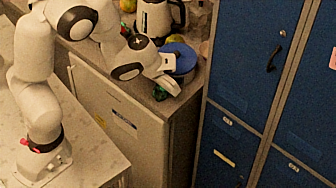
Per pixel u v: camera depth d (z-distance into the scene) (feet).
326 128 5.139
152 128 6.715
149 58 5.490
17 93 4.958
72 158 5.914
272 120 5.690
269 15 4.703
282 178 6.296
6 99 6.392
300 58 4.775
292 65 4.908
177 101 6.379
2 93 6.447
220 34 5.375
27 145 5.533
